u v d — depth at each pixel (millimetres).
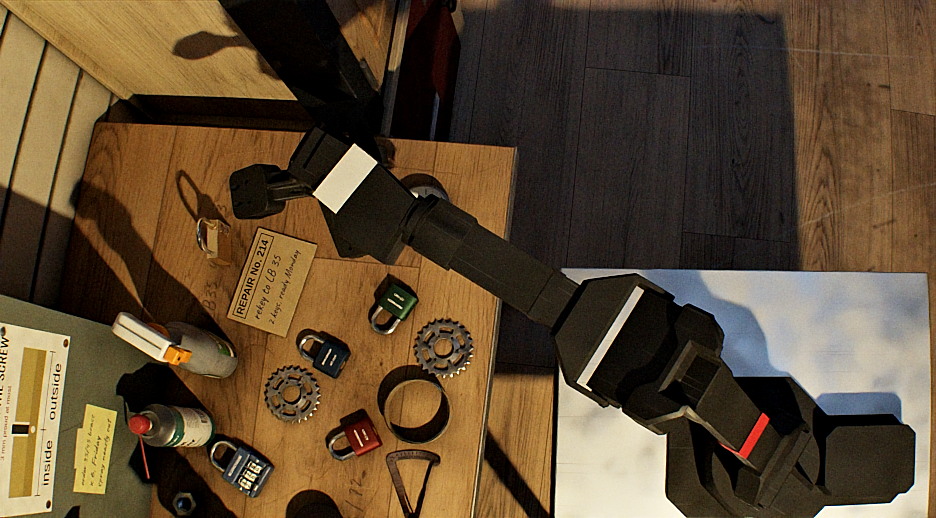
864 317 1044
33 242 1115
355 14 1150
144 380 1080
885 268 1903
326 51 1055
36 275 1133
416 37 1547
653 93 2046
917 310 1037
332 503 1089
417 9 1531
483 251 721
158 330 969
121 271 1184
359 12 1162
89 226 1204
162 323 1161
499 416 1937
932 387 1835
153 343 922
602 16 2100
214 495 1107
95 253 1194
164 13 1012
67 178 1185
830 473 961
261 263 1159
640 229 1986
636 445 1046
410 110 1563
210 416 1117
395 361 1117
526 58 2098
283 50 1062
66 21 1049
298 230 1166
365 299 1137
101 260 1191
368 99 1263
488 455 1923
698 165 2000
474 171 1155
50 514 866
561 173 2032
